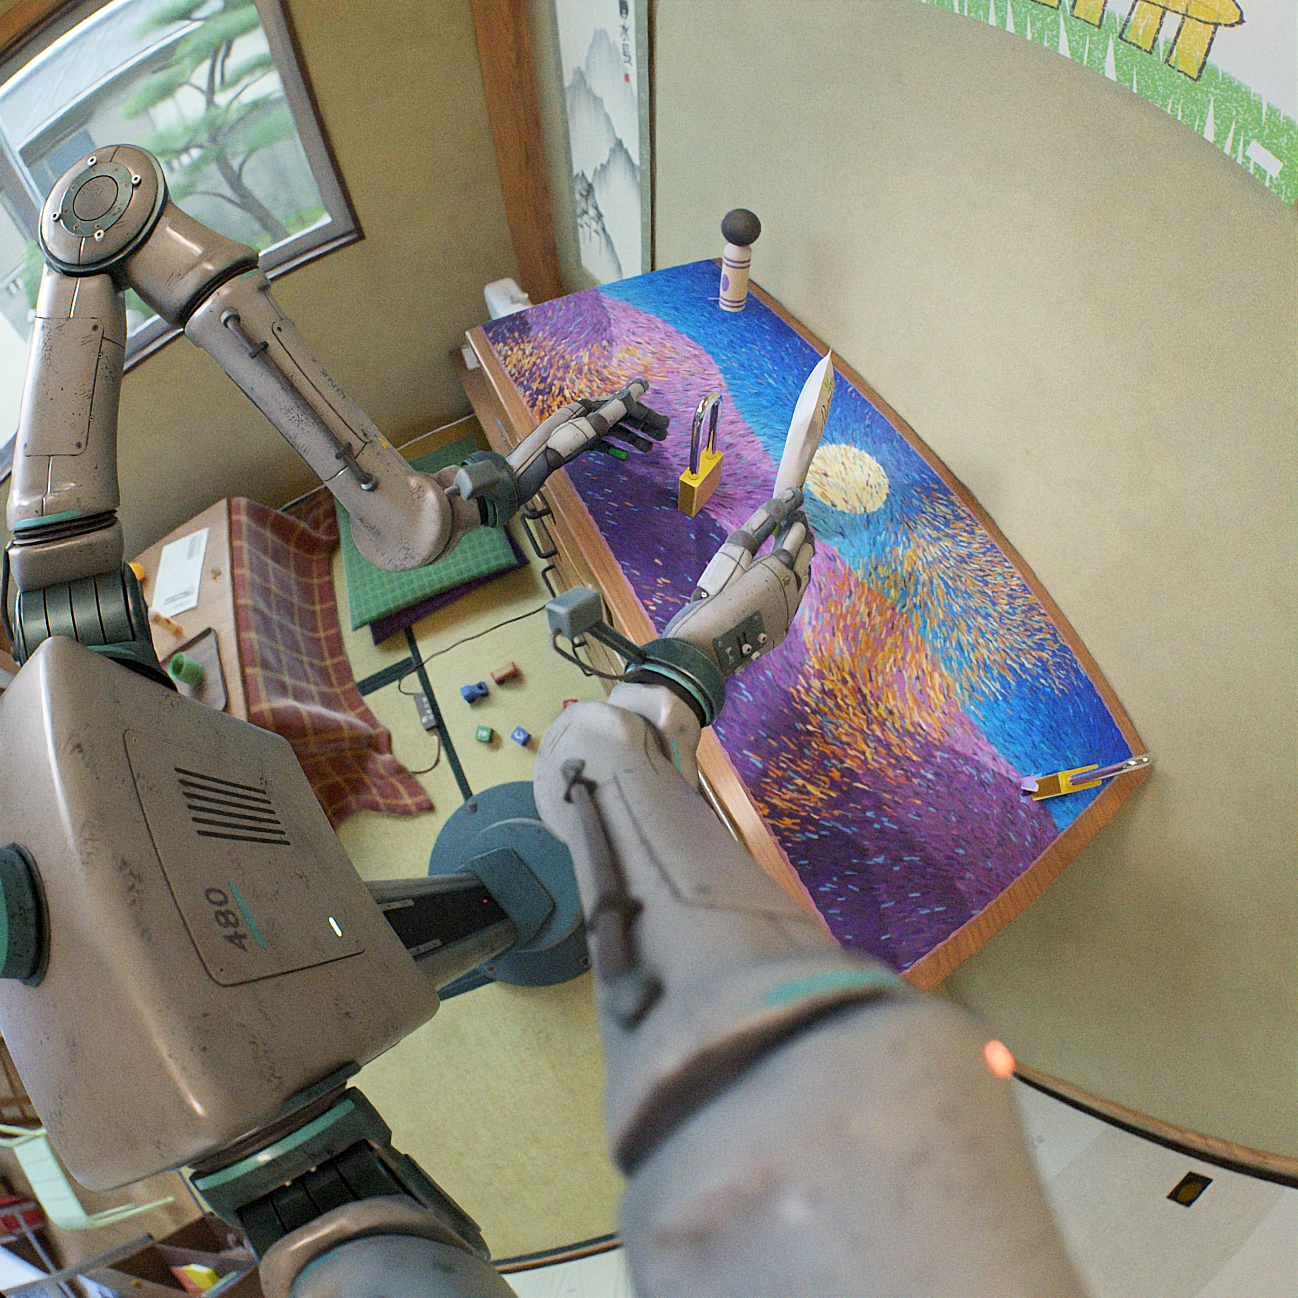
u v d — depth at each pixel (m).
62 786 0.133
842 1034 0.059
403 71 0.776
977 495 0.531
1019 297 0.359
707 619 0.326
